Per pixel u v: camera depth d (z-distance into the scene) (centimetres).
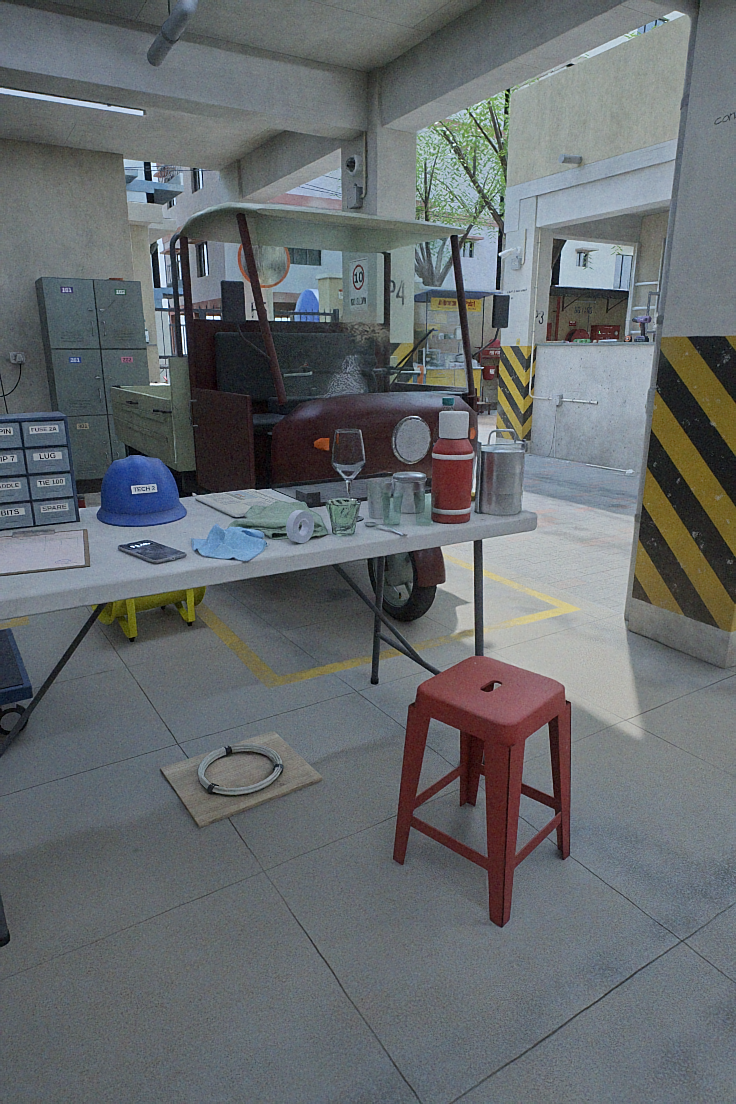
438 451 167.7
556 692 148.5
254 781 191.2
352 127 406.3
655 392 268.7
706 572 261.0
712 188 237.7
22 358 563.8
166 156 576.0
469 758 179.1
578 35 286.5
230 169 599.0
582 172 666.8
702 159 239.2
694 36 244.1
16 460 163.1
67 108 461.7
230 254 627.5
